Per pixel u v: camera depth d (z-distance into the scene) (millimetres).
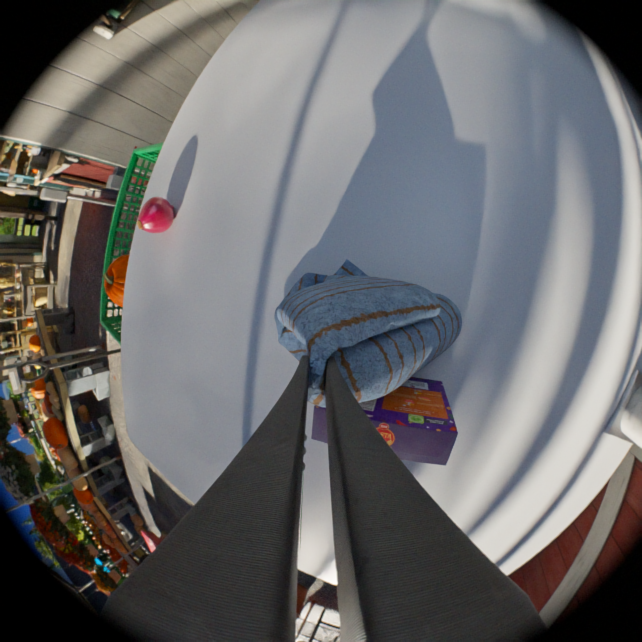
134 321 493
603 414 210
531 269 244
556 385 242
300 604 1321
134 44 421
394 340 161
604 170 171
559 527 231
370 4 228
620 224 177
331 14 257
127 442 2156
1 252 2285
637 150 124
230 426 417
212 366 412
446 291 284
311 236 329
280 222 341
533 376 254
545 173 215
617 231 181
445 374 294
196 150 383
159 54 584
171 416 483
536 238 236
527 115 204
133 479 2390
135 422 567
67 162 632
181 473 517
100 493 2025
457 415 293
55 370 1453
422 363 197
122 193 853
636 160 132
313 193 321
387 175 288
